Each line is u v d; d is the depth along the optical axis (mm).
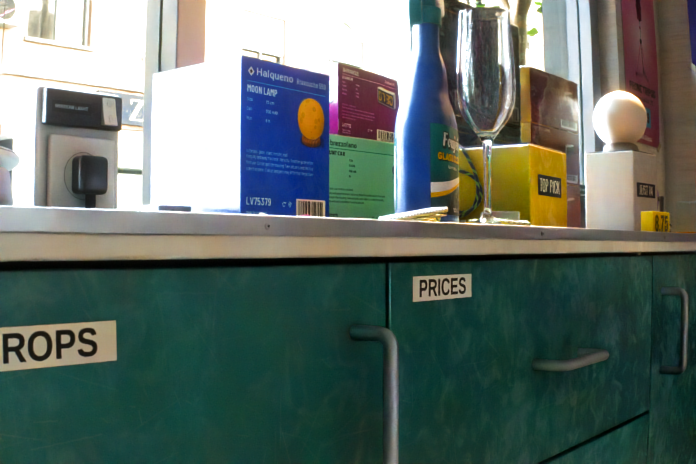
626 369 1058
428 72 860
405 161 840
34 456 426
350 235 609
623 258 1046
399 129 846
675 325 1215
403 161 842
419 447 698
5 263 1030
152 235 476
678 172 2756
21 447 421
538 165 1333
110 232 452
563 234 877
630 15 2567
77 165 875
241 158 1028
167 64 1281
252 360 553
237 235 526
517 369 828
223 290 534
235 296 542
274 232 550
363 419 641
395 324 672
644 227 1407
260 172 1055
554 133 1870
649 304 1123
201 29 1307
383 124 1363
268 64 1066
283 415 574
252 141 1044
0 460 410
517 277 827
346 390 626
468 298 756
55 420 438
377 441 654
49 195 867
